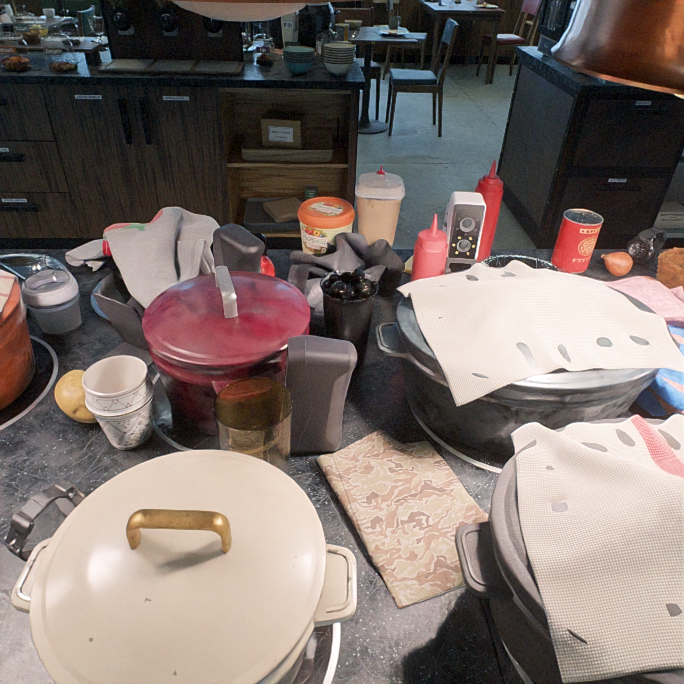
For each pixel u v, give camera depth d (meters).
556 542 0.465
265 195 3.301
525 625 0.475
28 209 2.771
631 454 0.534
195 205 2.837
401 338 0.752
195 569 0.444
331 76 2.563
